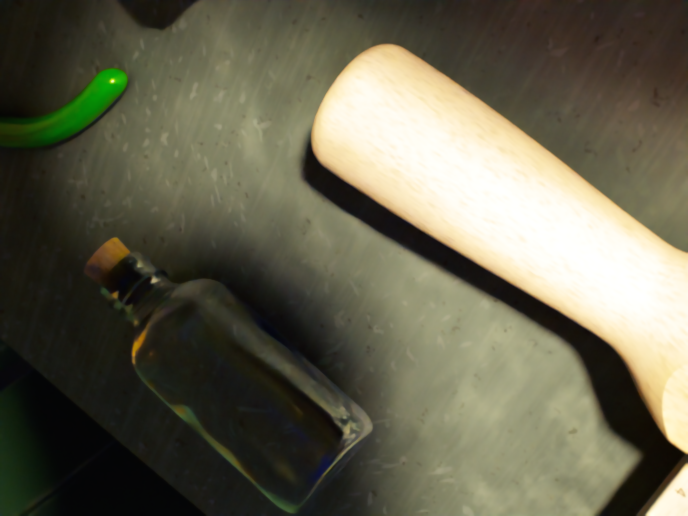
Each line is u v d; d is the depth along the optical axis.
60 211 0.430
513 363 0.356
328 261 0.376
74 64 0.398
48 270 0.446
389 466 0.397
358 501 0.410
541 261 0.293
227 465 0.437
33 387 1.010
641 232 0.294
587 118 0.313
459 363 0.366
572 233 0.291
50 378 0.470
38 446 0.969
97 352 0.449
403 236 0.358
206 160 0.385
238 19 0.357
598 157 0.316
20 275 0.455
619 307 0.289
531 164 0.297
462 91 0.308
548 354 0.348
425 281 0.360
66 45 0.397
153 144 0.394
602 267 0.289
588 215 0.293
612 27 0.300
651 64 0.298
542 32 0.310
